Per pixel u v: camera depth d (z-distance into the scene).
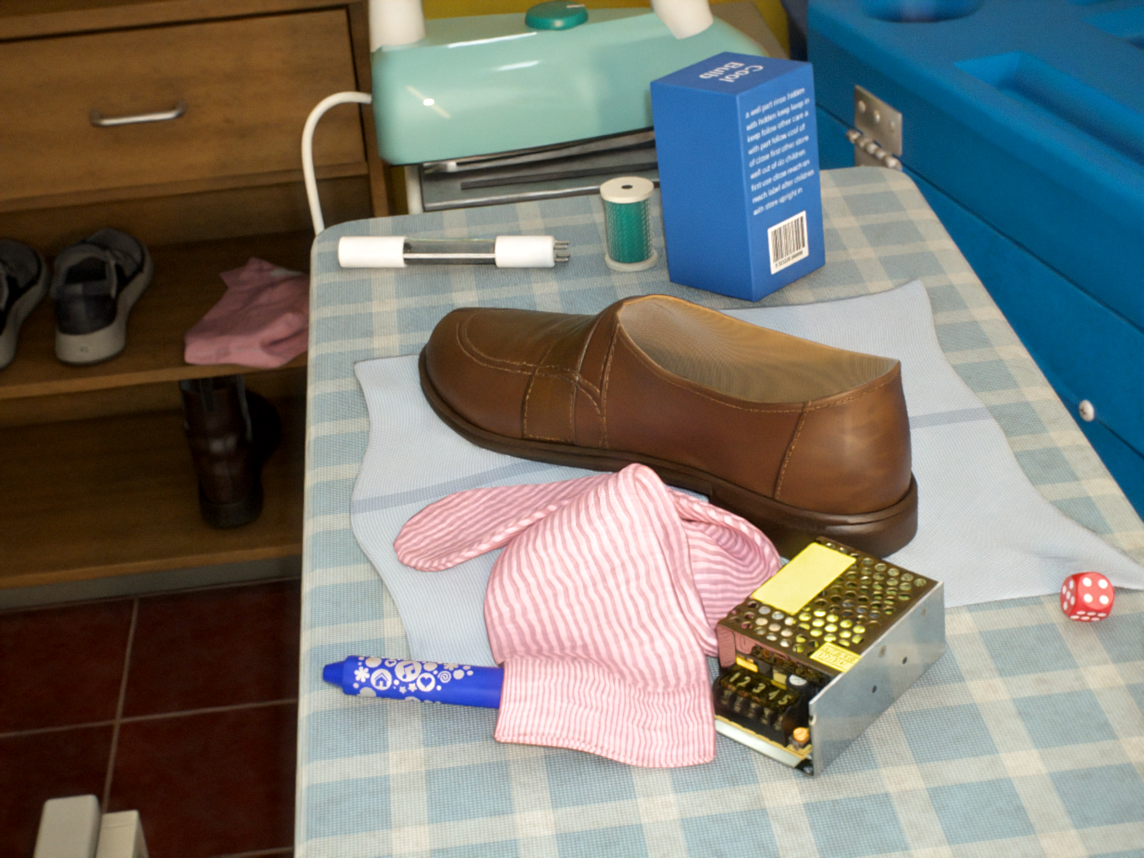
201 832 2.081
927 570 0.843
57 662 2.369
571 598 0.819
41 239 2.610
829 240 1.143
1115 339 1.558
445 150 1.285
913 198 1.187
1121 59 1.745
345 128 2.149
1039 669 0.779
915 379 0.990
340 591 0.862
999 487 0.896
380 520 0.909
